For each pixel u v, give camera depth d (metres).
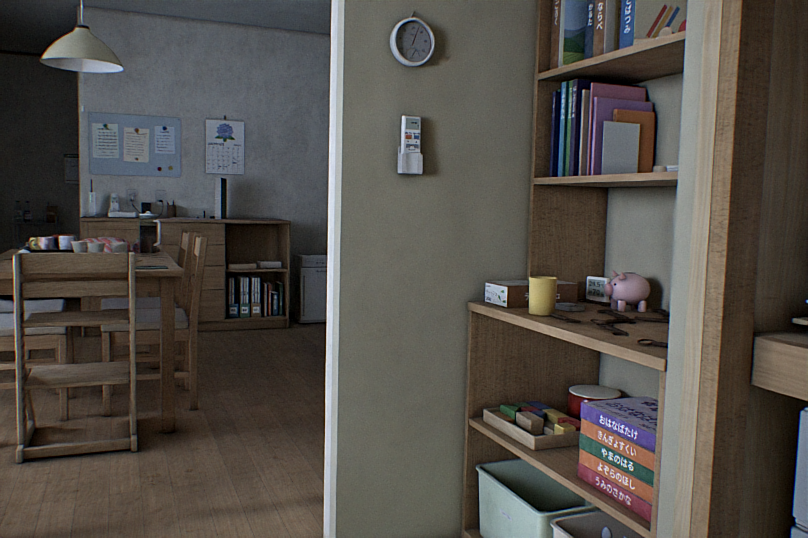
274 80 6.174
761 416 1.383
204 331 5.734
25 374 2.902
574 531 1.851
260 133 6.170
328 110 6.379
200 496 2.535
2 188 7.436
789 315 1.387
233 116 6.071
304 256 6.143
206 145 5.999
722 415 1.289
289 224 5.912
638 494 1.534
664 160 2.082
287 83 6.219
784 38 1.317
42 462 2.817
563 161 2.138
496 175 2.182
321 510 2.446
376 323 2.077
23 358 2.853
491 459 2.245
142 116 5.793
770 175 1.334
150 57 5.781
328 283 2.129
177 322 3.509
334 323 2.074
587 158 2.081
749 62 1.238
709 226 1.293
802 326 1.403
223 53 5.993
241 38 6.038
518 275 2.244
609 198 2.318
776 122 1.328
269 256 6.289
